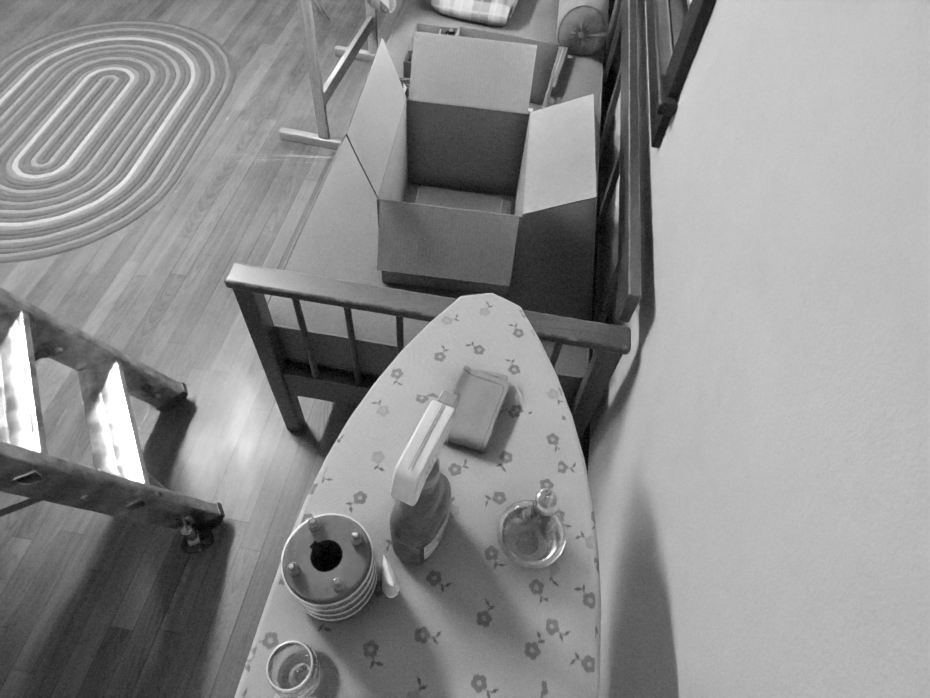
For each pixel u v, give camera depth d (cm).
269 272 117.5
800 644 48.2
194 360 180.5
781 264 62.8
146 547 148.2
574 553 67.7
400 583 64.8
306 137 239.9
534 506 57.6
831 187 55.3
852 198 51.6
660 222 116.4
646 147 141.5
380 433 75.0
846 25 57.5
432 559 66.4
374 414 76.5
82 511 152.5
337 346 137.6
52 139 235.4
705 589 67.8
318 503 69.4
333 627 61.9
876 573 40.9
